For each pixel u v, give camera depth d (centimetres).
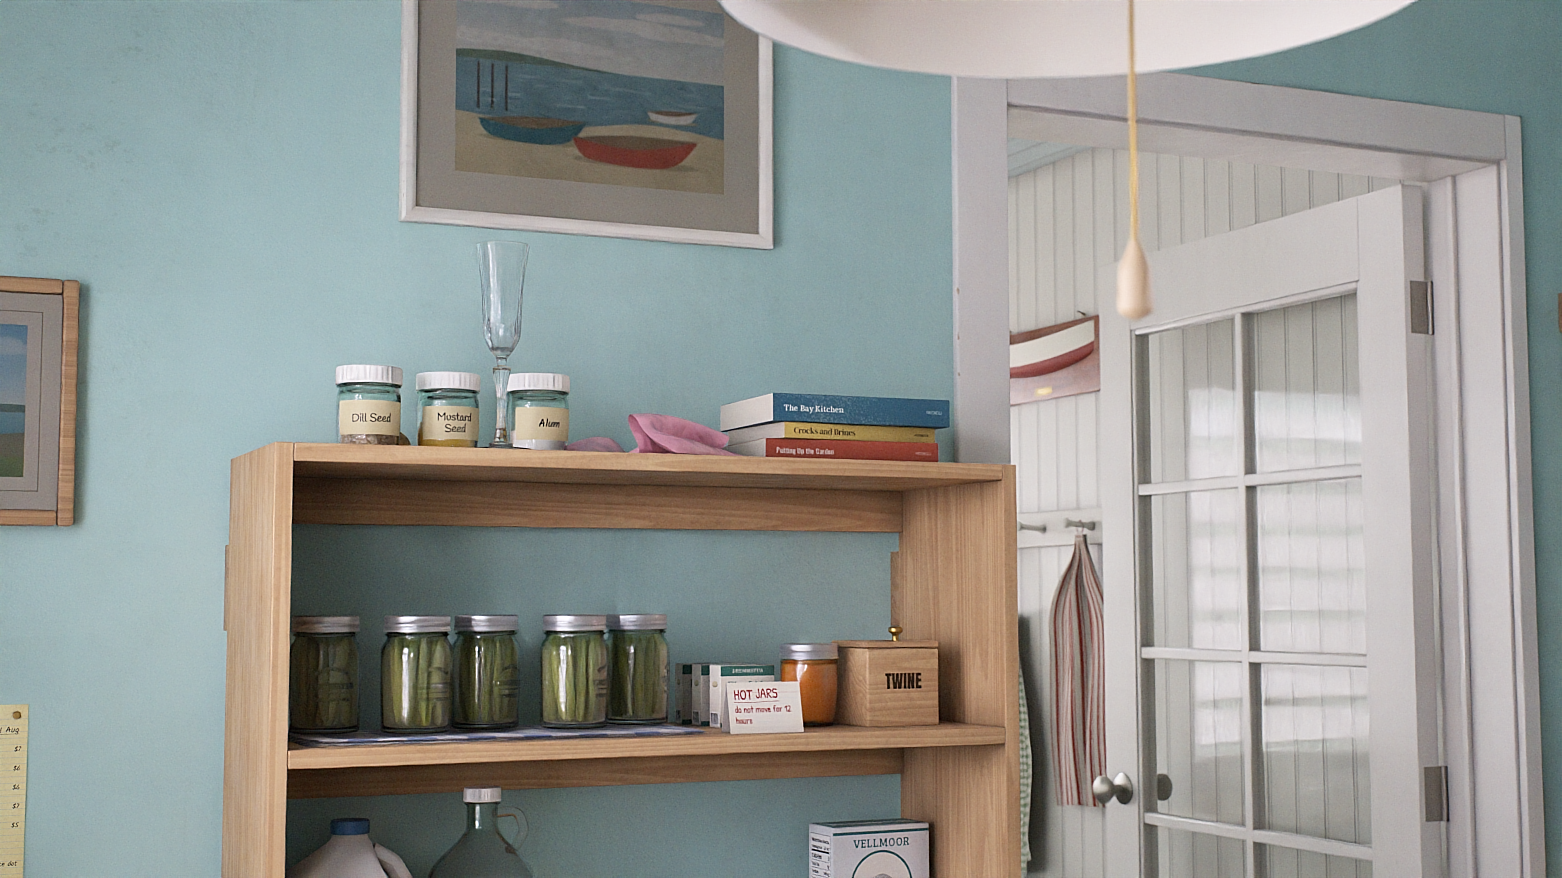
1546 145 329.2
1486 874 321.4
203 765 234.2
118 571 231.9
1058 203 465.6
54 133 232.7
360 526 243.8
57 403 228.9
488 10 254.8
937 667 249.8
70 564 229.8
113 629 231.2
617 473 232.7
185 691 233.9
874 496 269.1
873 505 268.9
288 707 209.3
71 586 229.7
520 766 246.0
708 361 264.6
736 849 260.9
